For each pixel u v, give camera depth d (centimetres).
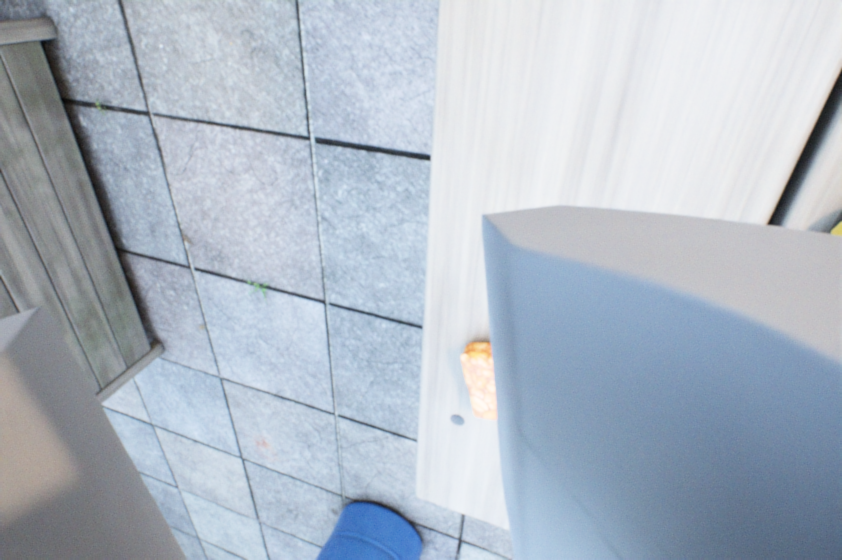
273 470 196.3
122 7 110.9
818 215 16.5
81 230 137.9
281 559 238.8
